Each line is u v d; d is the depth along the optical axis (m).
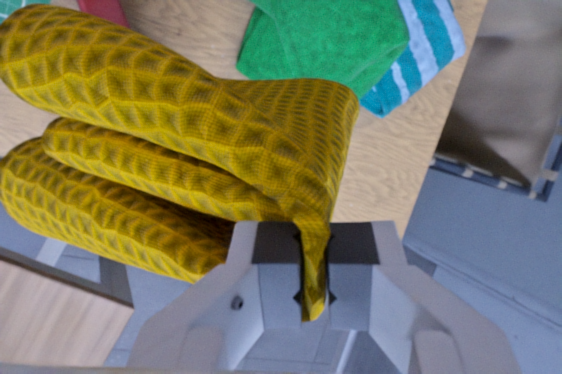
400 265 0.084
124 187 0.171
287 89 0.231
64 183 0.180
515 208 1.228
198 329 0.072
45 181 0.187
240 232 0.096
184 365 0.066
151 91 0.120
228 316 0.083
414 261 1.667
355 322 0.093
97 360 0.547
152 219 0.149
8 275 0.485
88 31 0.139
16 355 0.509
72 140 0.158
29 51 0.141
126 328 1.501
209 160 0.117
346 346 1.874
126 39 0.135
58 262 1.368
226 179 0.120
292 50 0.520
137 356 0.068
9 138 0.461
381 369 1.699
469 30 0.635
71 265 1.384
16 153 0.204
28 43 0.142
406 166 0.654
